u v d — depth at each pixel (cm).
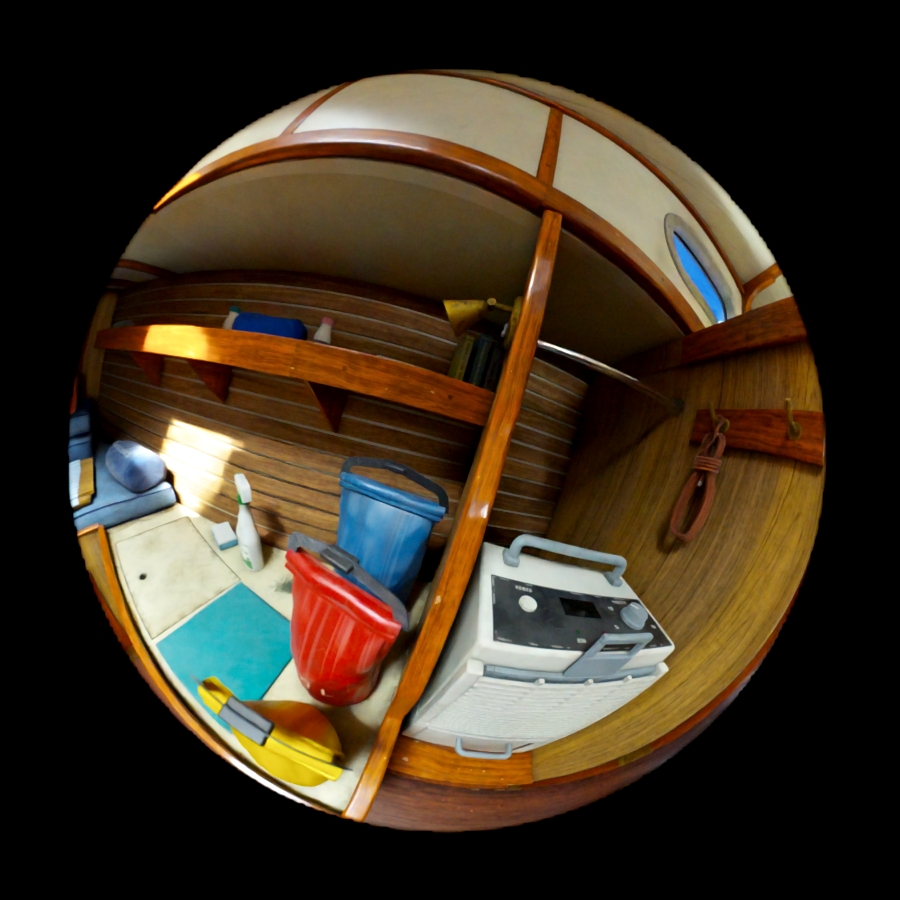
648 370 34.7
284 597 36.7
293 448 52.2
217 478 45.7
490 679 12.7
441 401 39.2
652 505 27.9
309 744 5.5
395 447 58.9
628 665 11.7
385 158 11.6
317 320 47.6
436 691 17.0
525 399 64.5
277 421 50.2
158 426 36.1
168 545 26.2
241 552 37.8
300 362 32.1
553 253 17.1
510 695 12.6
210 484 44.9
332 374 34.0
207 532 39.4
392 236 28.4
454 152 11.3
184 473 41.6
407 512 39.2
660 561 21.8
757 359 8.6
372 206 20.7
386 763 8.9
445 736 17.3
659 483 27.6
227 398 44.6
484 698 13.5
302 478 53.2
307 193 15.8
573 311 37.3
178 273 25.1
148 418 33.8
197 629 16.2
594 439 56.1
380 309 50.6
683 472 22.5
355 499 39.8
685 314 20.1
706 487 15.9
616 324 34.0
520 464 66.8
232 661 16.1
